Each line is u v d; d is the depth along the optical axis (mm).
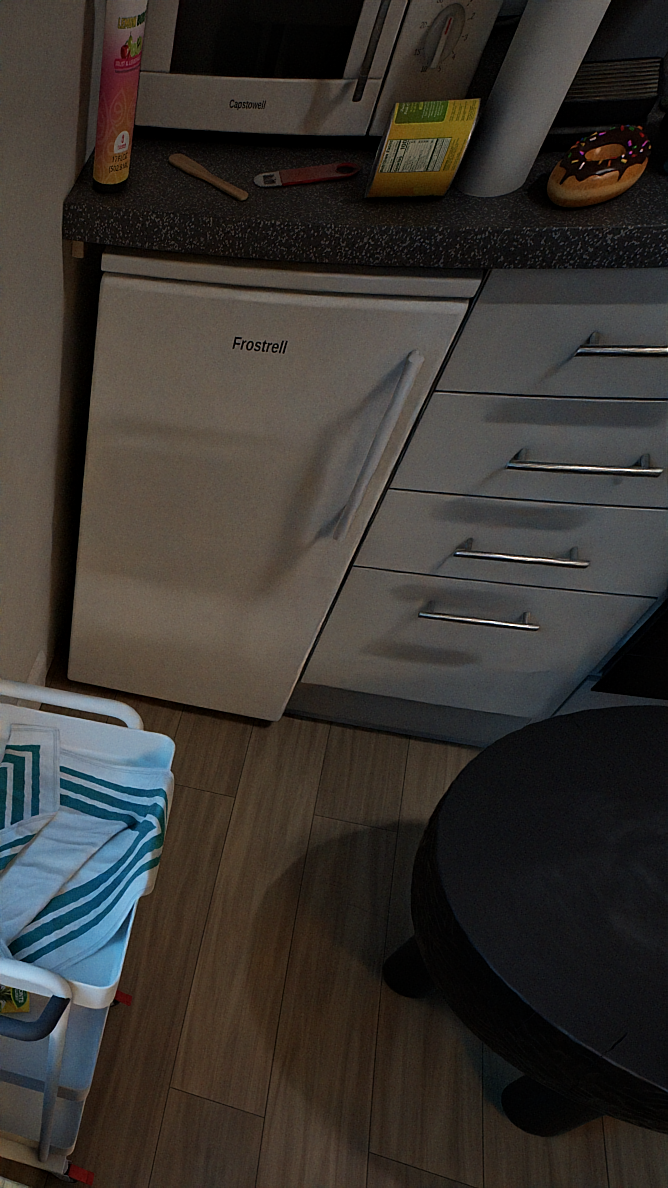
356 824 1777
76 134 1231
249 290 1262
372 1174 1393
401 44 1185
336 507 1458
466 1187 1383
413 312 1225
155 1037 1525
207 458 1454
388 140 1140
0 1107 1369
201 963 1606
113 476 1530
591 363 1237
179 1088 1473
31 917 810
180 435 1438
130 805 890
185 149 1303
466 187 1184
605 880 1155
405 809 1794
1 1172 1401
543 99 1111
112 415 1446
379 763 1864
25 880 838
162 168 1279
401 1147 1416
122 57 1148
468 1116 1443
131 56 1149
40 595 1745
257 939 1632
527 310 1208
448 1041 1514
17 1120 1357
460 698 1719
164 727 1943
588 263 1146
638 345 1182
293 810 1801
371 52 1166
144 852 799
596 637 1544
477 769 1263
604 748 1275
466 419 1321
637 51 1221
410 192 1176
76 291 1422
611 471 1294
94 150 1314
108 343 1363
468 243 1156
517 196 1173
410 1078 1479
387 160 1150
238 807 1810
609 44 1221
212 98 1266
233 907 1673
